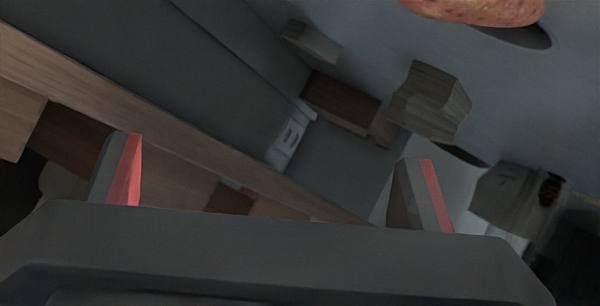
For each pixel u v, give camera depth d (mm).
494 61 1371
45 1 1406
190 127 1228
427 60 1612
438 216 236
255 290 184
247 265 189
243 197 1785
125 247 190
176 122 1186
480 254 200
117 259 186
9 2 1332
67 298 179
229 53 2044
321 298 185
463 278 192
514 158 2198
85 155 1256
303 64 2410
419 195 246
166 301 181
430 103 1627
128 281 183
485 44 1301
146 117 1113
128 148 253
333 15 1641
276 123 2466
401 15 1388
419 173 258
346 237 200
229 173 1409
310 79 2453
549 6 996
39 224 194
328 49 1885
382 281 189
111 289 182
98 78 984
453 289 189
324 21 1737
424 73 1640
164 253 189
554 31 1075
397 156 2672
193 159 1278
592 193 2102
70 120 1268
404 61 1727
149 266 185
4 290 184
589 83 1214
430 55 1560
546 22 1057
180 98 1937
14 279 183
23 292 183
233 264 189
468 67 1501
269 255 193
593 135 1508
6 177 1516
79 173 1254
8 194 1541
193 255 190
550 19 1039
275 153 2620
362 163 2692
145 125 1119
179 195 1464
